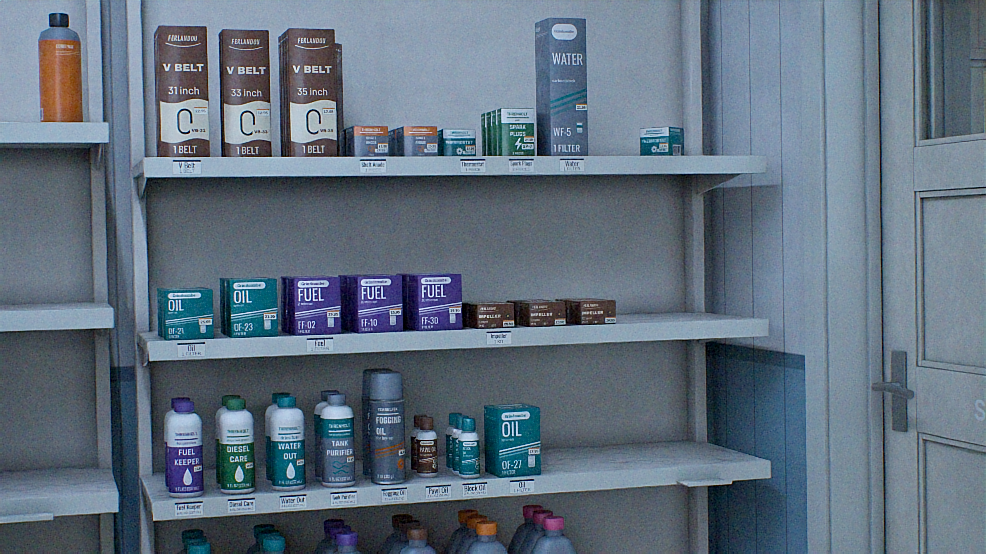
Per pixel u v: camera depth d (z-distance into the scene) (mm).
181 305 2665
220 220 3015
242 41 2717
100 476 2815
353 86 3086
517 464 2848
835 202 2850
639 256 3273
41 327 2584
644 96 3268
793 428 3002
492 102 3171
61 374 2935
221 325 2839
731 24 3222
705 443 3248
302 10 3053
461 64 3150
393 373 2786
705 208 3341
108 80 2971
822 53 2845
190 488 2677
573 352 3234
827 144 2843
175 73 2653
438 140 2905
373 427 2788
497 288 3183
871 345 2866
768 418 3105
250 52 2721
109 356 2915
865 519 2883
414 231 3129
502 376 3190
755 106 3124
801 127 2939
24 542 2922
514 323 2940
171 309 2660
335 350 2729
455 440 2870
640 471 2903
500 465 2837
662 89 3280
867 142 2855
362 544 3112
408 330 2825
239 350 2680
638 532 3286
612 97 3247
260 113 2728
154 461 2989
